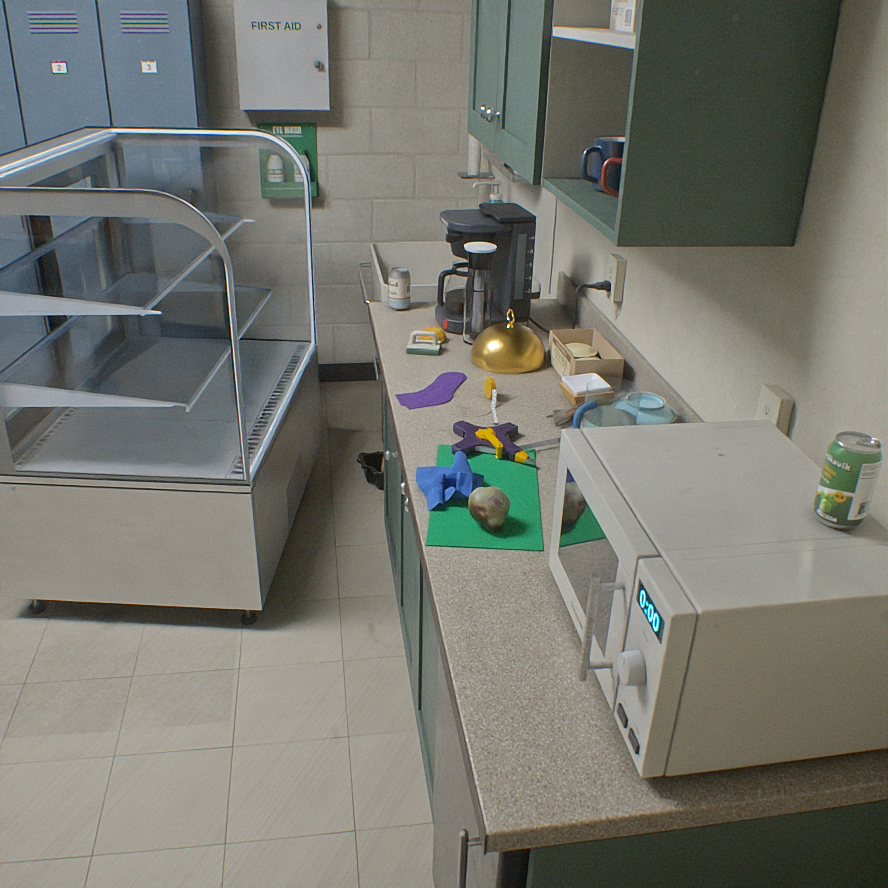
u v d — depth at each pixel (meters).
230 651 2.598
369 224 4.088
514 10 1.901
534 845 1.014
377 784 2.173
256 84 3.589
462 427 1.882
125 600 2.633
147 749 2.245
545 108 1.728
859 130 1.231
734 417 1.666
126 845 1.984
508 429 1.880
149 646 2.603
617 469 1.218
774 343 1.504
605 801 1.037
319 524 3.239
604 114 1.749
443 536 1.539
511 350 2.205
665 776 1.074
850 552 1.047
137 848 1.978
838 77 1.272
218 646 2.616
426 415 1.985
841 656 1.005
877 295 1.214
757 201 1.370
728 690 1.000
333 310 4.256
